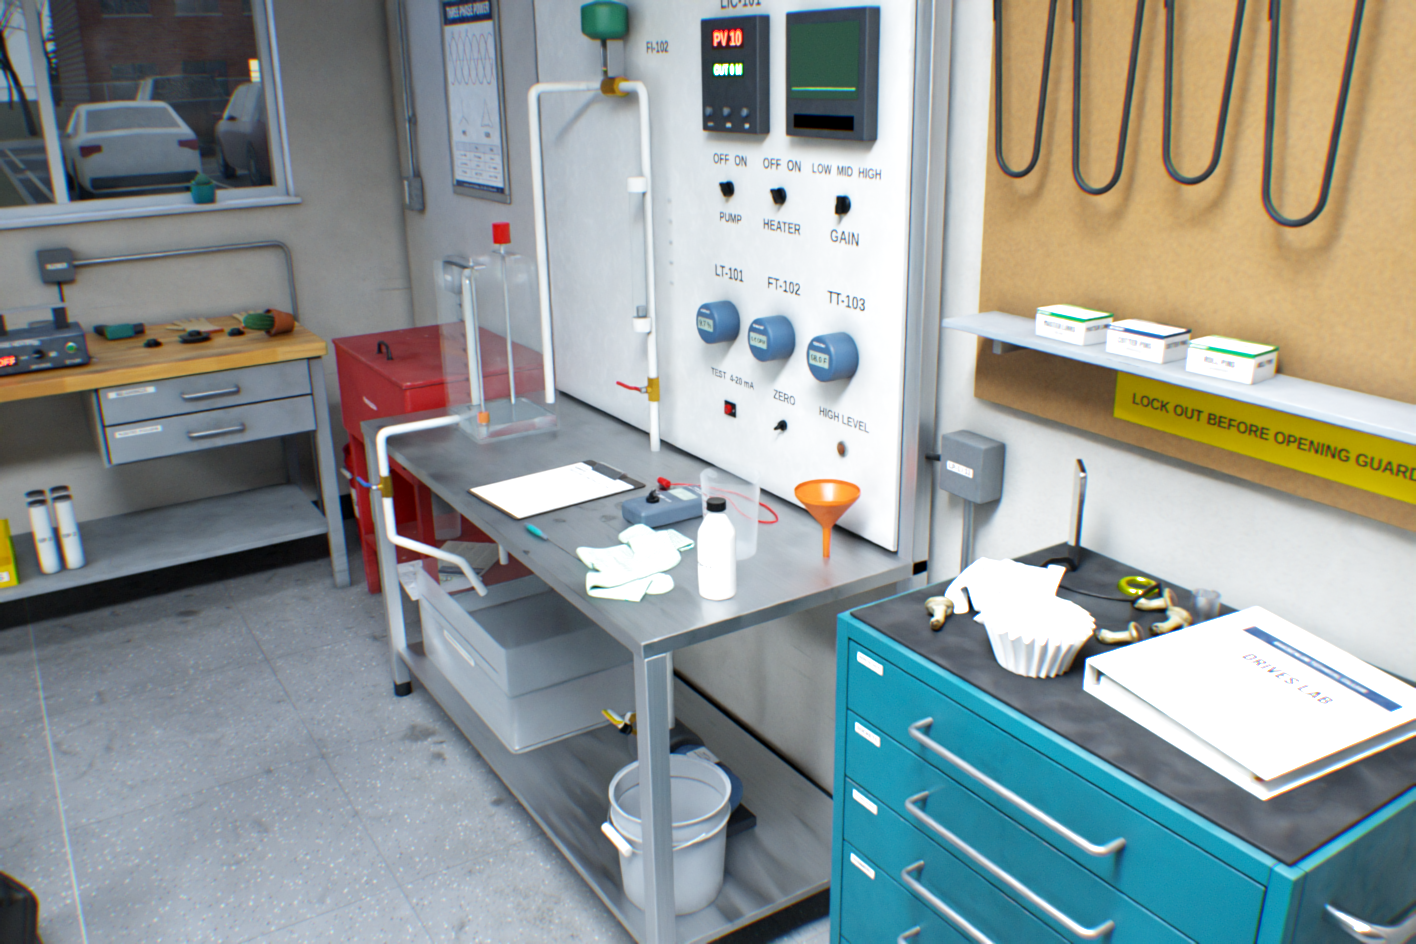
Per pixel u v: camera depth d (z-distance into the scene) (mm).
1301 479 1485
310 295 4289
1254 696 1290
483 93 3526
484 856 2596
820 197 2119
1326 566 1505
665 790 1944
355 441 3749
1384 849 1150
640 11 2520
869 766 1600
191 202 4069
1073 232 1724
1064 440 1851
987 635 1515
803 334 2243
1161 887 1191
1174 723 1264
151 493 4170
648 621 1908
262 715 3184
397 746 3030
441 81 3817
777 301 2295
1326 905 1109
